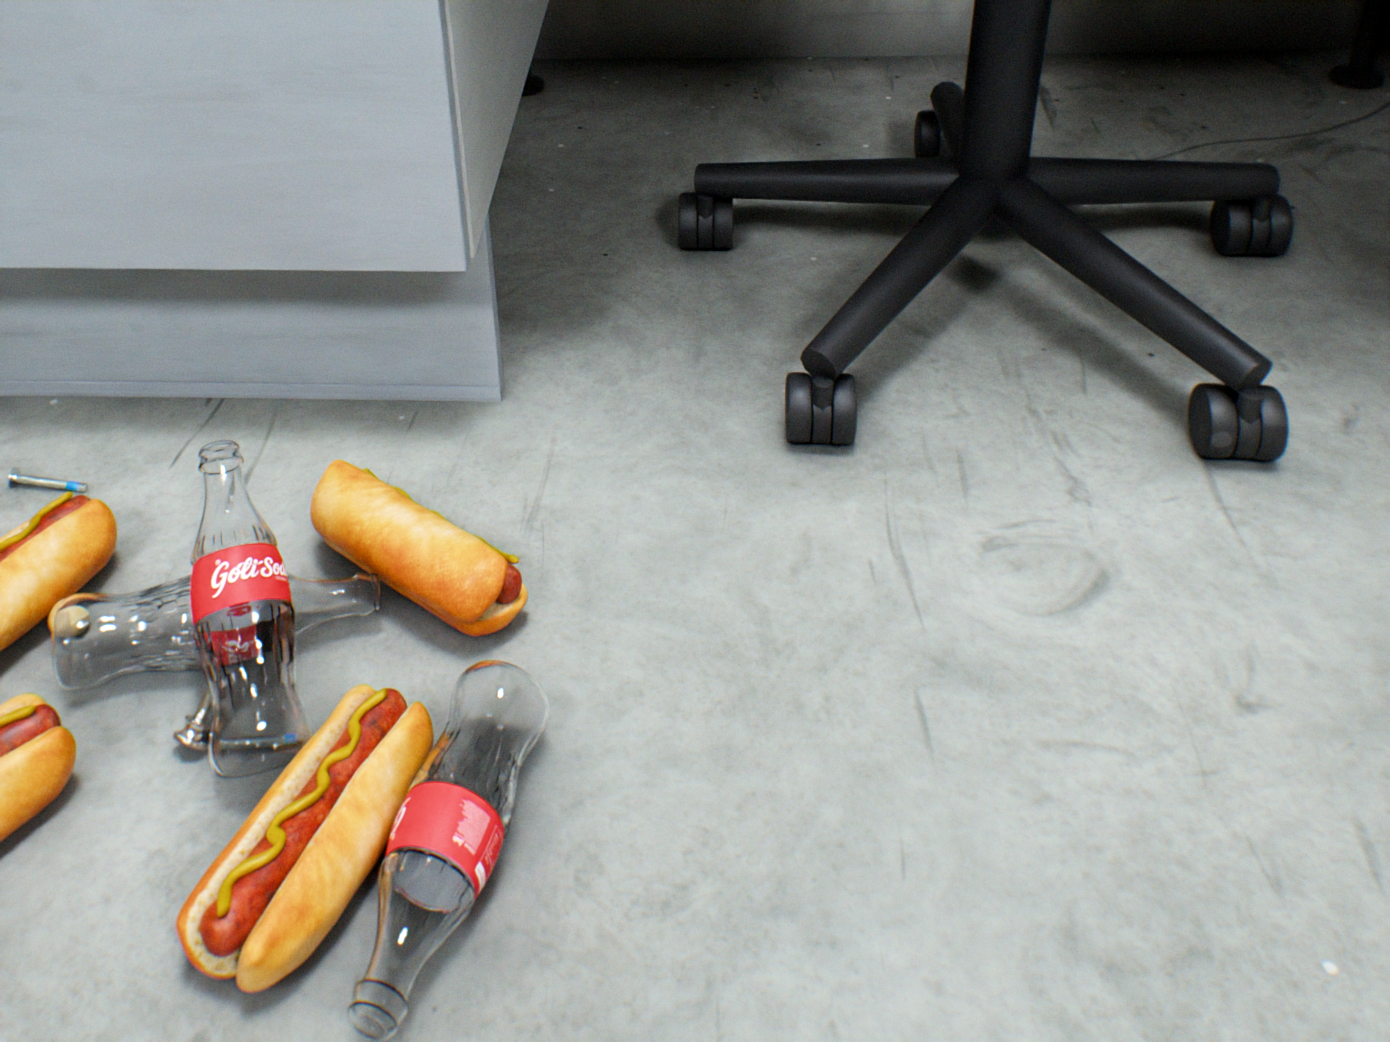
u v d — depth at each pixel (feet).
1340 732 2.492
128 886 2.338
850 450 3.144
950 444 3.148
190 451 3.252
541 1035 2.101
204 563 2.525
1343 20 4.721
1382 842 2.323
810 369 3.102
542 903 2.267
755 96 4.697
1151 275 3.148
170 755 2.543
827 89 4.715
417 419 3.308
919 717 2.532
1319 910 2.230
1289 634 2.671
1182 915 2.223
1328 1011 2.108
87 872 2.364
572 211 4.103
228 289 3.261
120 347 3.376
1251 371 2.958
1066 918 2.220
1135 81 4.645
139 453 3.256
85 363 3.410
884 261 3.252
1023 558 2.848
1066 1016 2.101
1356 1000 2.121
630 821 2.379
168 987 2.195
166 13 2.681
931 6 4.812
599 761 2.480
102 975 2.219
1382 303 3.540
